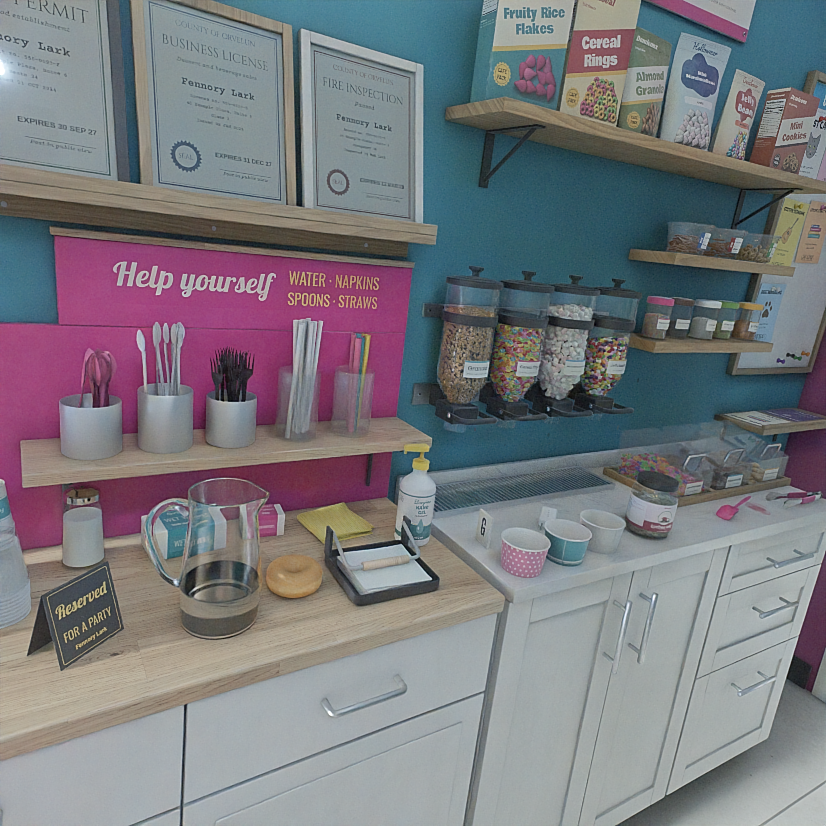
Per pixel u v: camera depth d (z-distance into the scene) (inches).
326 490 53.79
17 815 30.22
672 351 65.52
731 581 62.22
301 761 38.75
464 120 49.62
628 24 51.27
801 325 86.86
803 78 72.35
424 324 55.20
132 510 45.59
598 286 61.72
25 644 34.02
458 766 47.09
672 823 69.95
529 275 54.61
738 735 74.30
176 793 34.54
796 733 86.02
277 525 47.95
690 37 57.67
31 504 42.03
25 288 39.13
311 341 45.17
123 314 41.52
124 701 30.91
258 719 36.01
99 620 34.54
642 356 72.16
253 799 37.53
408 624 39.47
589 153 58.75
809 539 69.21
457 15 48.63
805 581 71.16
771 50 68.23
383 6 45.53
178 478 46.67
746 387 85.38
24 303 39.33
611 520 53.79
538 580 46.28
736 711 72.15
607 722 57.48
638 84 54.69
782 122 65.83
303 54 42.77
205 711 33.98
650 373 73.82
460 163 52.44
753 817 72.19
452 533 51.98
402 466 58.52
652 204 65.75
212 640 35.79
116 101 37.09
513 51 46.25
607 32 50.48
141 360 42.92
